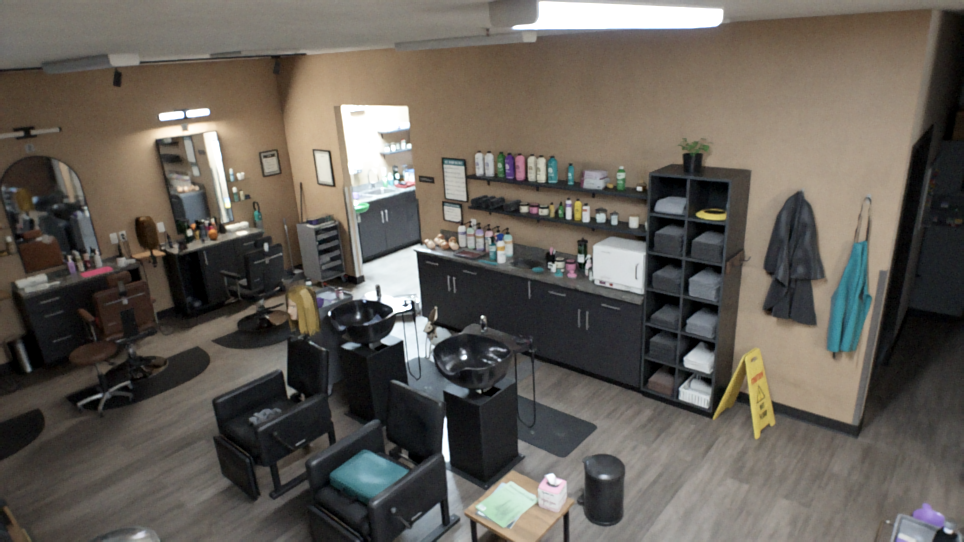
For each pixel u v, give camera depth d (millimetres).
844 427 4378
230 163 7529
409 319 6799
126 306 5540
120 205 6650
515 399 4203
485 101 5664
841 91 3776
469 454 4128
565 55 4974
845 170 3892
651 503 3853
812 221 4024
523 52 5230
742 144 4267
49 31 1459
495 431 4086
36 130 5865
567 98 5082
